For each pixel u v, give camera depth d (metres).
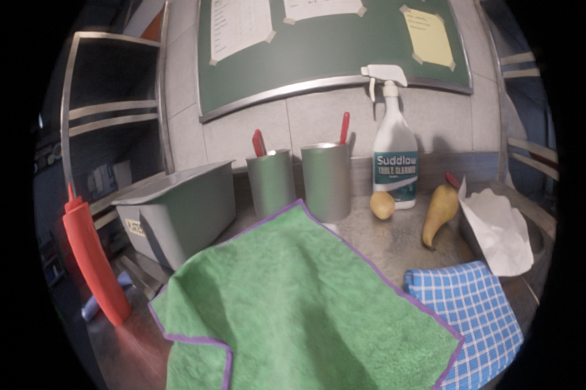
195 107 0.460
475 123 0.272
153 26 0.369
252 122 0.435
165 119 0.489
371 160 0.379
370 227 0.279
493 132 0.246
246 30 0.348
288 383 0.069
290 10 0.312
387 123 0.282
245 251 0.267
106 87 0.324
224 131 0.460
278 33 0.339
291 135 0.423
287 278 0.173
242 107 0.429
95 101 0.319
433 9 0.202
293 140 0.426
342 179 0.304
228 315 0.150
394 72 0.250
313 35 0.325
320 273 0.196
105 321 0.075
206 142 0.484
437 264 0.153
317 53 0.338
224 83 0.405
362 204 0.369
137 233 0.226
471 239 0.153
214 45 0.375
